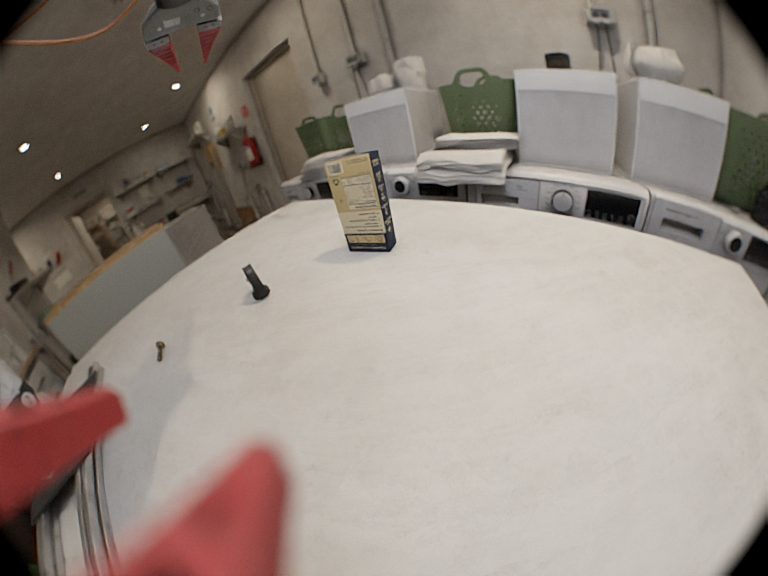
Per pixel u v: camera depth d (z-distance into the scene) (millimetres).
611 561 63
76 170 1815
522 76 500
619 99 449
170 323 504
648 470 104
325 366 314
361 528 153
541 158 638
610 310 261
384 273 458
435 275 419
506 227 502
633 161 431
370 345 328
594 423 167
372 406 255
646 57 261
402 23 930
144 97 1602
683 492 65
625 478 112
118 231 4694
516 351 265
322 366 315
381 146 997
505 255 420
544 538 108
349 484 189
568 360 232
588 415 176
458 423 218
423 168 775
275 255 652
